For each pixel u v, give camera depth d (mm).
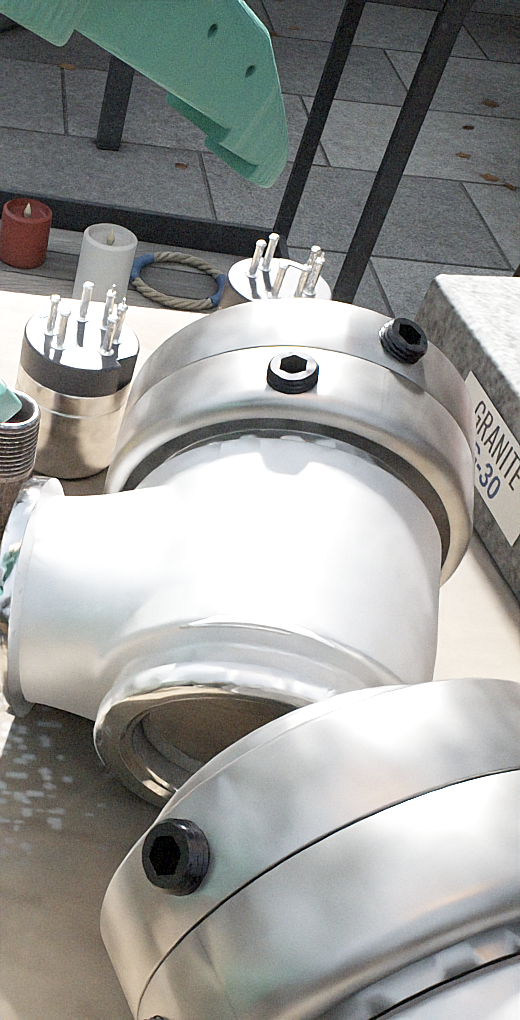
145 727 223
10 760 246
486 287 340
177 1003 148
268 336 229
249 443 220
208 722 214
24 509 225
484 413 315
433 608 215
